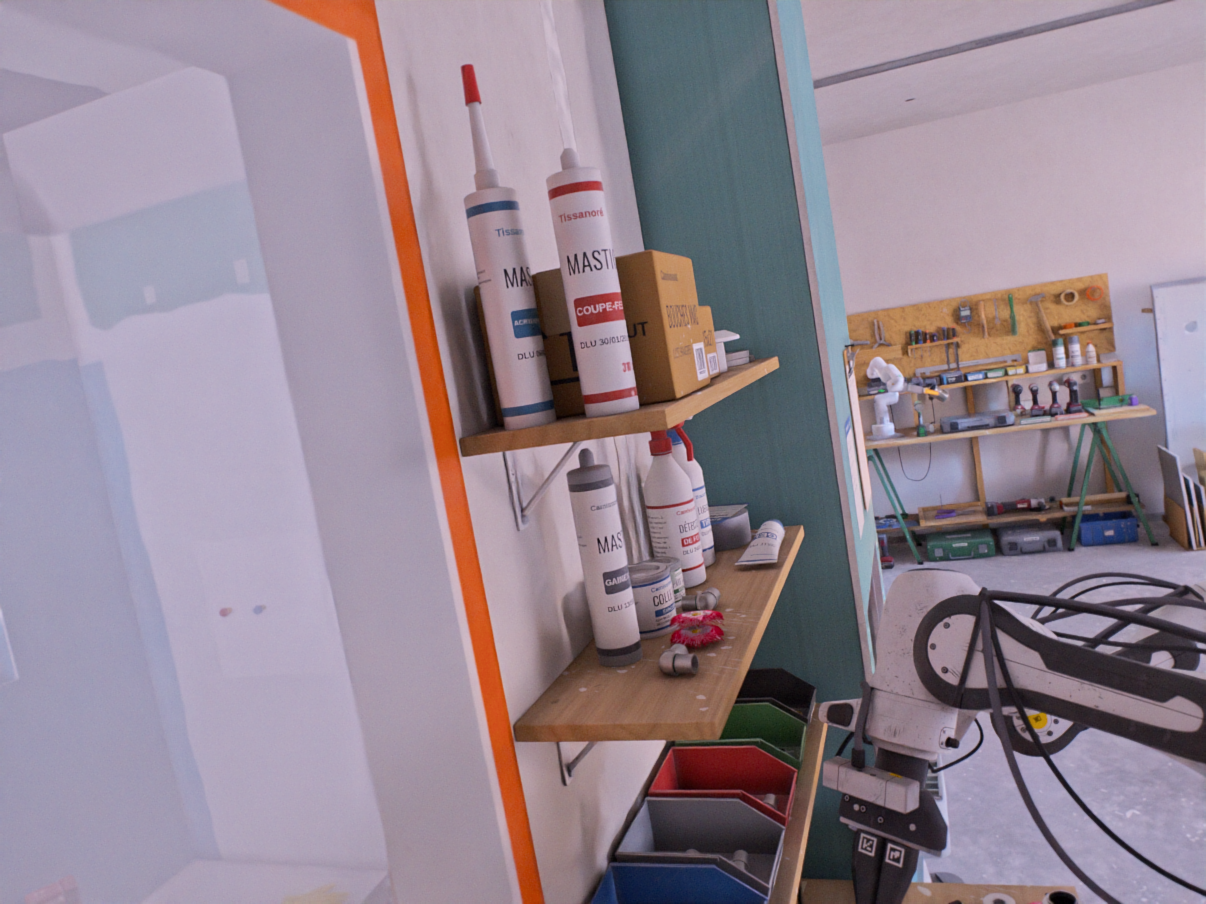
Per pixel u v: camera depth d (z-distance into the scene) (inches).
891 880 34.09
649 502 48.23
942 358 248.74
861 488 71.42
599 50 56.24
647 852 40.49
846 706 36.44
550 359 34.03
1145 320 232.81
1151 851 106.38
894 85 193.88
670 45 57.51
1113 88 226.79
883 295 252.86
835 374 61.12
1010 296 239.15
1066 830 113.57
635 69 58.47
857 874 35.12
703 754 49.88
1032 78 209.07
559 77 48.36
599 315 31.00
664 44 57.62
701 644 39.24
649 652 39.37
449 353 32.99
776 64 55.83
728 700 33.35
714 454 60.87
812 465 58.86
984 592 30.58
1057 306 237.38
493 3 41.00
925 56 171.98
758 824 43.42
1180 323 219.96
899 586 36.10
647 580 40.90
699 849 44.72
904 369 252.44
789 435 59.04
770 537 52.08
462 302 34.46
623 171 57.93
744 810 43.55
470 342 34.68
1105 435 218.71
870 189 249.50
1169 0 159.26
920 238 247.36
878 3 138.55
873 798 33.27
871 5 138.96
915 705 34.27
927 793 34.53
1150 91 224.27
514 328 31.89
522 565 36.57
